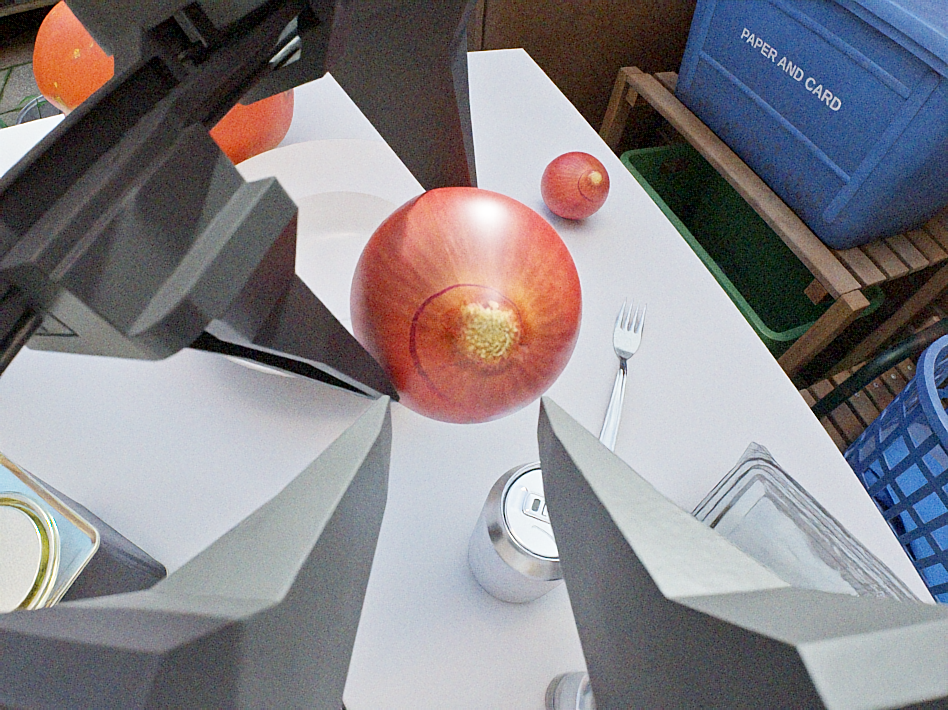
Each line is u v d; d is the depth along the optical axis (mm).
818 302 778
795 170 806
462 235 126
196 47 103
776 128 814
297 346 97
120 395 398
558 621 334
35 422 377
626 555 66
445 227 127
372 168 502
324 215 493
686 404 439
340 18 92
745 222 1307
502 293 119
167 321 58
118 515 345
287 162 491
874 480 714
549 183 516
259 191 69
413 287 124
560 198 512
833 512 391
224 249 64
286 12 87
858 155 688
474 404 133
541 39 1057
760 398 449
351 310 146
